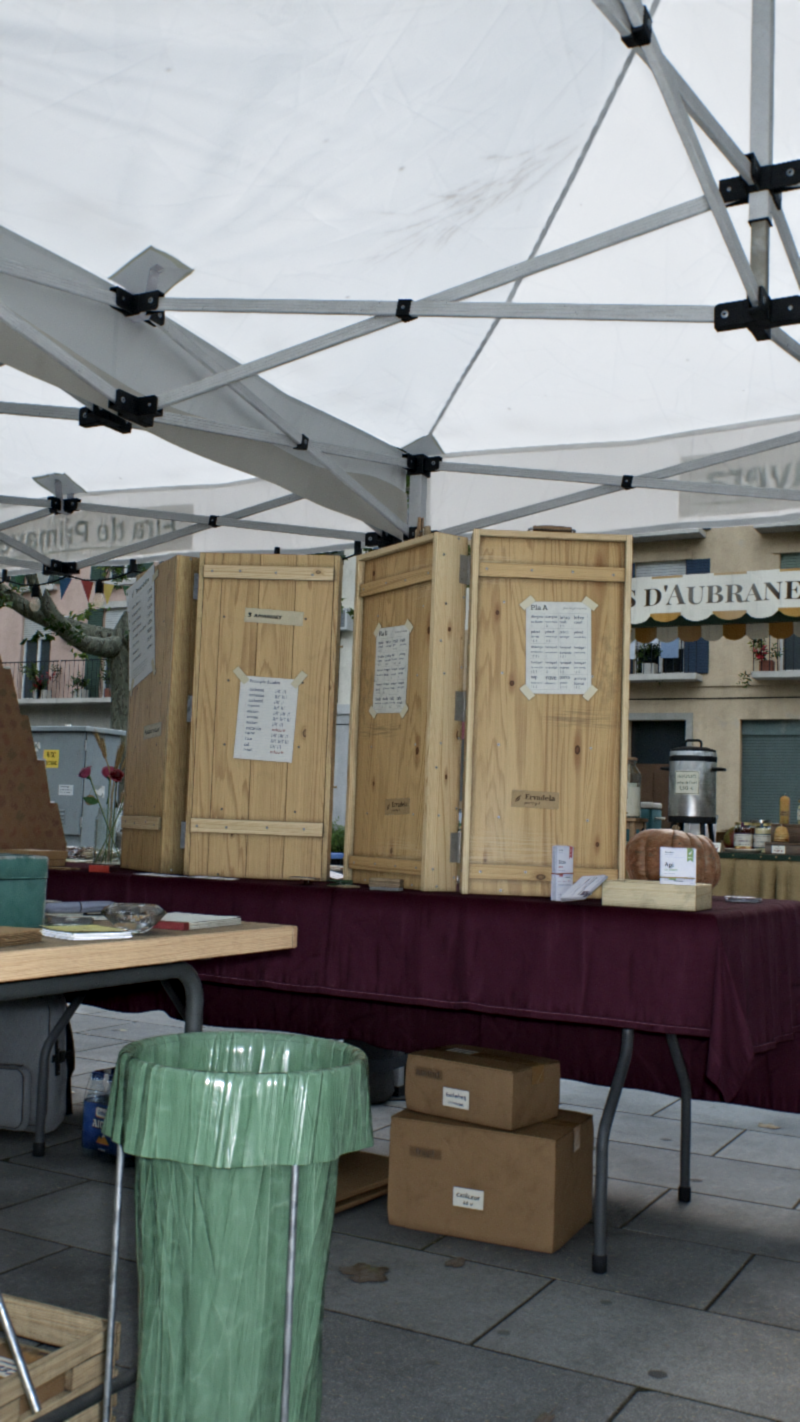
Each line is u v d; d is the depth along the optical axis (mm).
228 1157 1233
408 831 3031
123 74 2490
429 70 2753
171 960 1560
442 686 2983
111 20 2354
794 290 3444
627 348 3745
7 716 3585
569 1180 2839
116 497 5097
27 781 3650
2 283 2826
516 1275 2602
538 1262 2685
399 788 3078
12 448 4967
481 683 2940
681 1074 3157
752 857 6263
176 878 3122
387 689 3157
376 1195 3067
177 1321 1283
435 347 3822
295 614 3297
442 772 2970
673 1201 3173
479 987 2691
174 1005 4109
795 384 3745
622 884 2616
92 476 5050
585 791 2921
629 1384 2109
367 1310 2382
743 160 2323
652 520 4068
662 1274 2640
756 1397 2074
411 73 2740
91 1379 1733
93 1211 2913
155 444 4708
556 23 2803
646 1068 3407
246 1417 1261
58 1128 3667
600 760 2927
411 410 4166
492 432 4274
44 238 2901
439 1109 2918
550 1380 2108
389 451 4371
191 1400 1265
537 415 4136
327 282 3356
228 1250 1264
